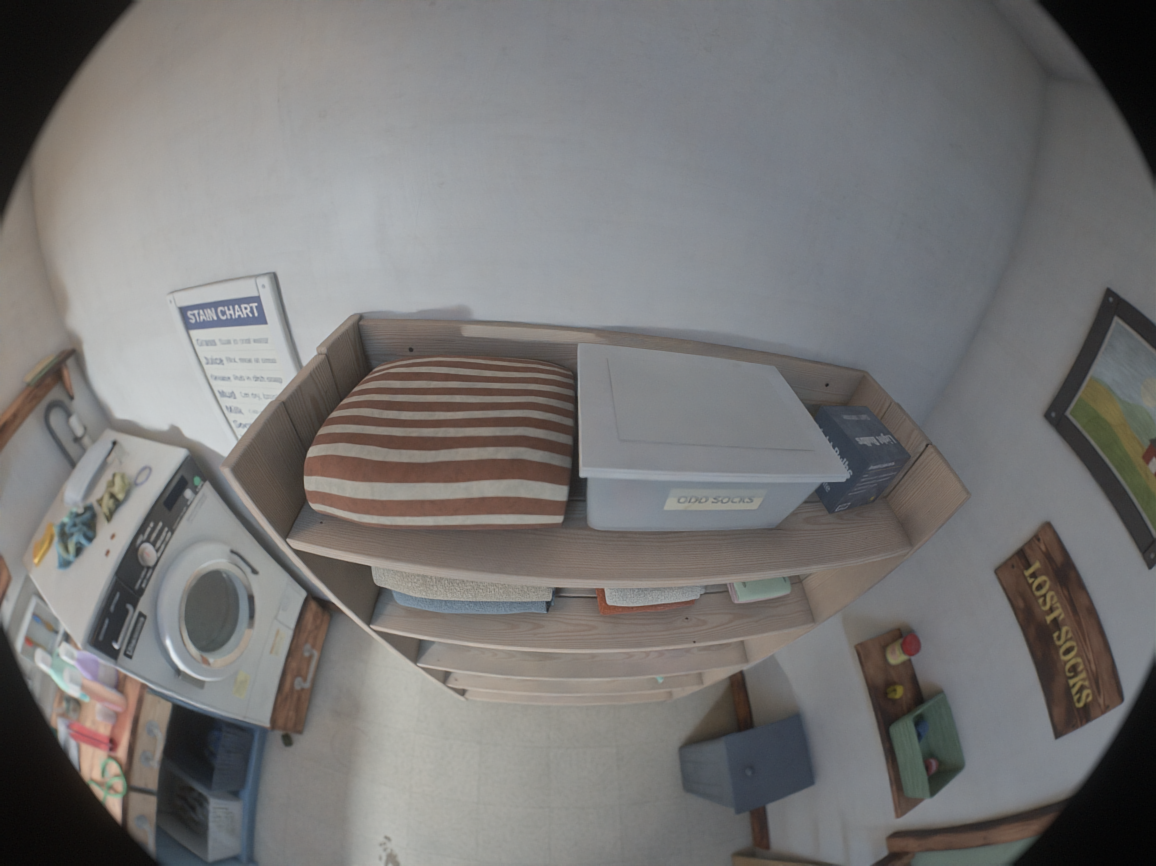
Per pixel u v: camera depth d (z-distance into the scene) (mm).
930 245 424
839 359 595
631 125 362
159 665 366
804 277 495
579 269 495
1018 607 321
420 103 322
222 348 510
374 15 217
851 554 418
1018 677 250
